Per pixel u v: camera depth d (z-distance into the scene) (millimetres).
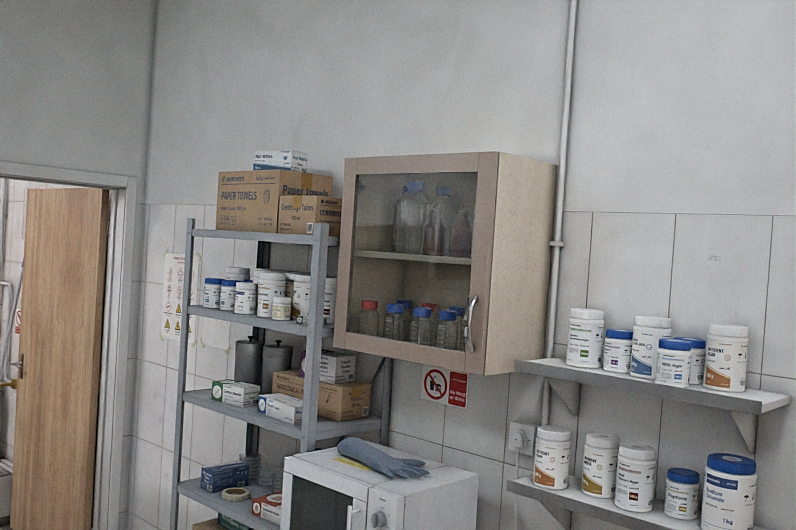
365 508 2159
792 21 1917
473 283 2158
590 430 2258
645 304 2156
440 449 2633
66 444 4186
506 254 2188
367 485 2173
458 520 2285
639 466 1984
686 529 1881
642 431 2151
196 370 3631
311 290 2518
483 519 2505
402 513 2098
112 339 3956
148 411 3910
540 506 2364
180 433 3056
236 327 3430
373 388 2853
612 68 2243
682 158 2096
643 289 2161
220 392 2897
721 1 2036
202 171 3643
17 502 4628
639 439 2156
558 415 2331
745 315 1974
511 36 2484
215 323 3536
